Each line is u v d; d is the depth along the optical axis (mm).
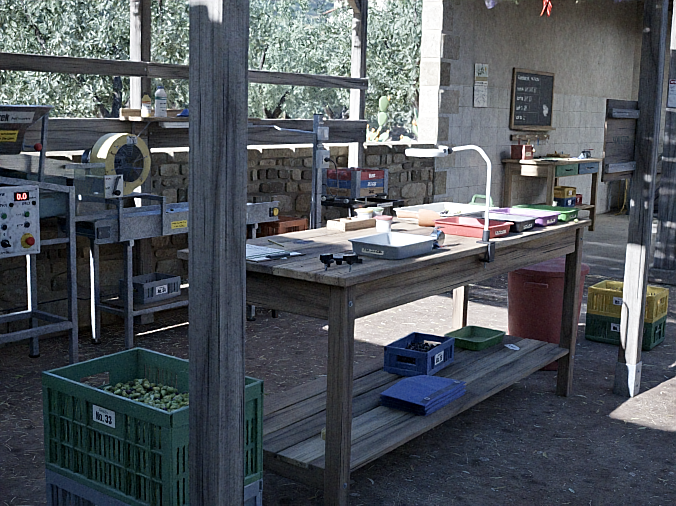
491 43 8962
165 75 5264
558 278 4523
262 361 4682
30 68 4508
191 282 1809
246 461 2444
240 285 1820
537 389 4319
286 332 5299
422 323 5610
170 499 2187
